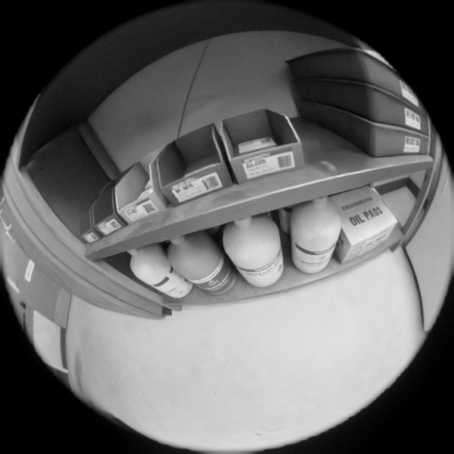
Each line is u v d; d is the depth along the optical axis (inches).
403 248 15.15
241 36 6.79
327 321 16.84
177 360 19.49
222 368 17.09
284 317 20.36
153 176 8.87
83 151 13.87
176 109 15.10
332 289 19.85
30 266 20.12
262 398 11.02
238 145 11.94
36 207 5.61
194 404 11.61
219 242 23.07
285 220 21.24
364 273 18.37
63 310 33.40
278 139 10.50
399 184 21.42
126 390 12.60
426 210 7.17
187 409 10.50
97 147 15.12
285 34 5.34
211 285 18.14
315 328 17.01
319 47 5.62
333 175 6.59
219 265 17.32
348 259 16.05
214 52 9.06
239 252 13.75
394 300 11.49
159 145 18.70
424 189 5.85
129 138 16.90
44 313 18.57
